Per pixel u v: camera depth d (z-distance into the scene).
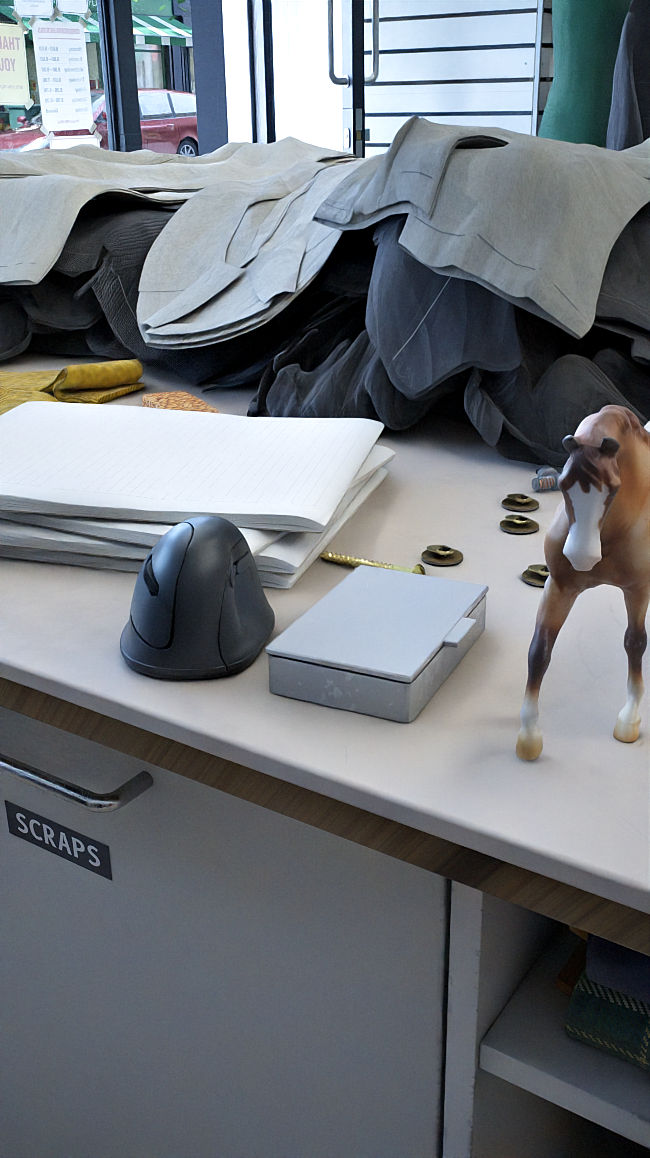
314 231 0.990
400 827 0.459
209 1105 0.771
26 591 0.633
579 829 0.419
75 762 0.725
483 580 0.636
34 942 0.829
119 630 0.584
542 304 0.756
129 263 1.139
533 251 0.775
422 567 0.628
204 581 0.516
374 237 0.928
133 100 3.543
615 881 0.394
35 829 0.777
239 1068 0.737
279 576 0.628
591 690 0.516
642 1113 0.563
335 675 0.498
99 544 0.651
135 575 0.652
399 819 0.442
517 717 0.495
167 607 0.519
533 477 0.807
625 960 0.557
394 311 0.858
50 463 0.714
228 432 0.793
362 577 0.582
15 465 0.710
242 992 0.707
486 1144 0.656
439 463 0.842
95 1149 0.883
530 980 0.649
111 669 0.544
